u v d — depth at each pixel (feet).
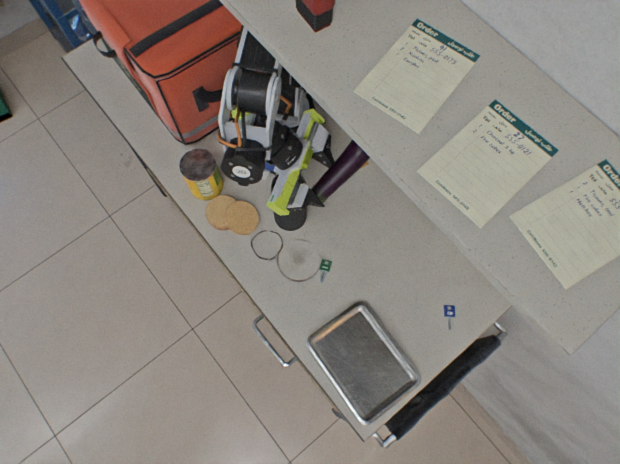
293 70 1.933
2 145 6.830
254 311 6.074
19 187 6.619
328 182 2.645
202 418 5.659
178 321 6.029
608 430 3.381
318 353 3.140
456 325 3.225
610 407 3.161
